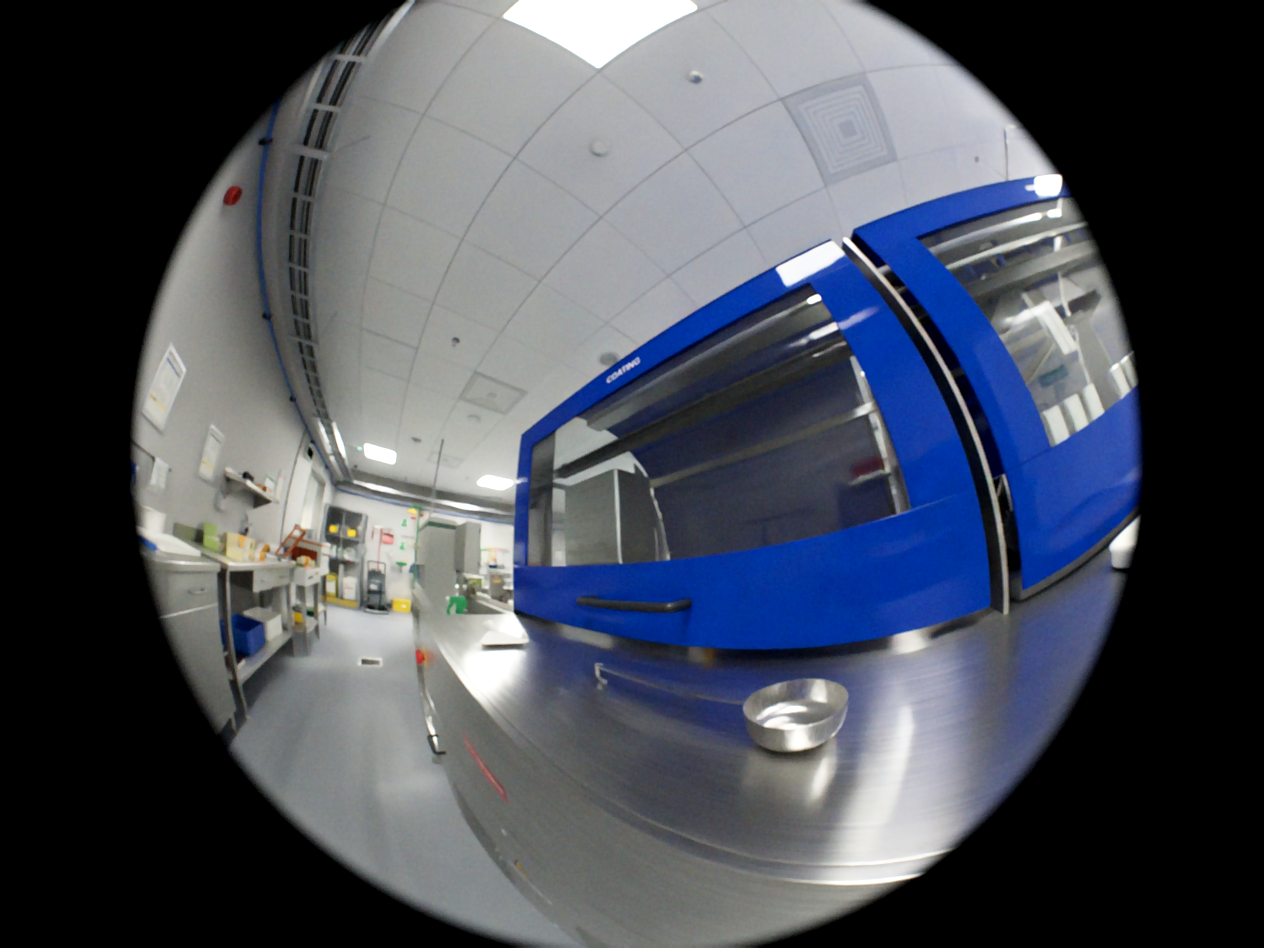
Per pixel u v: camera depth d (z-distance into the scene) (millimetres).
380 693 1058
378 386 2224
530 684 260
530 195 1042
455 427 3233
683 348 531
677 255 1498
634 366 620
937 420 211
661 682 223
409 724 863
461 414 2976
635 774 108
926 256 213
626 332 2122
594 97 580
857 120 443
